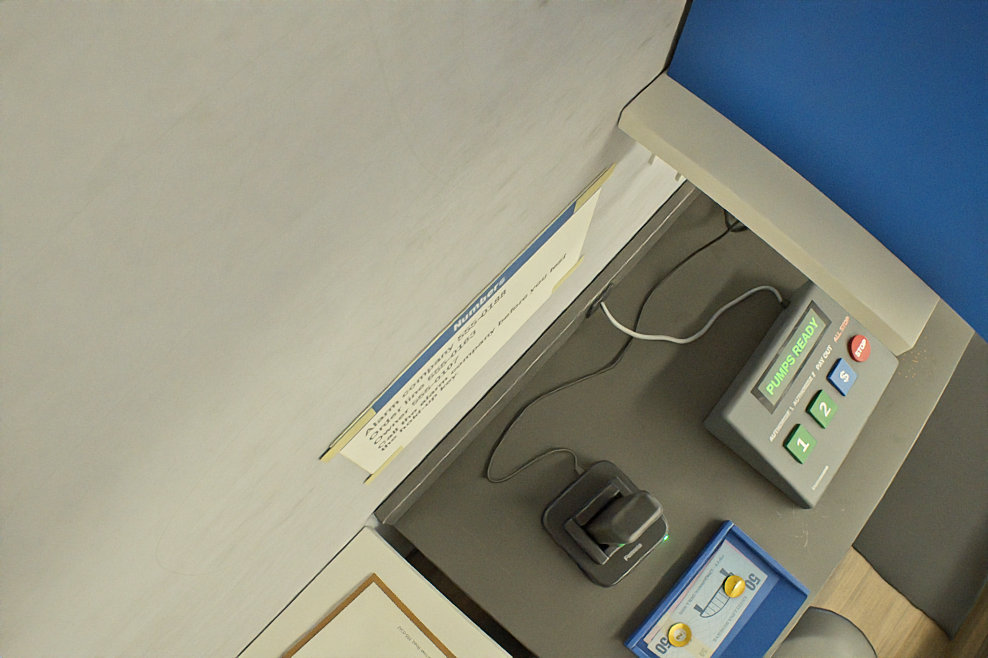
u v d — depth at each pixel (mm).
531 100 269
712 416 751
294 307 235
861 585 1555
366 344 321
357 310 283
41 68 94
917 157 287
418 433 581
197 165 145
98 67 104
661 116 375
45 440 163
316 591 680
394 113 197
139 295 160
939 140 269
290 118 160
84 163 117
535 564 737
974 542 1569
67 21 92
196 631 445
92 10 94
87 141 114
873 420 783
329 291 249
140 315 165
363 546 695
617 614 719
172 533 285
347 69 164
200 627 446
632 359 808
